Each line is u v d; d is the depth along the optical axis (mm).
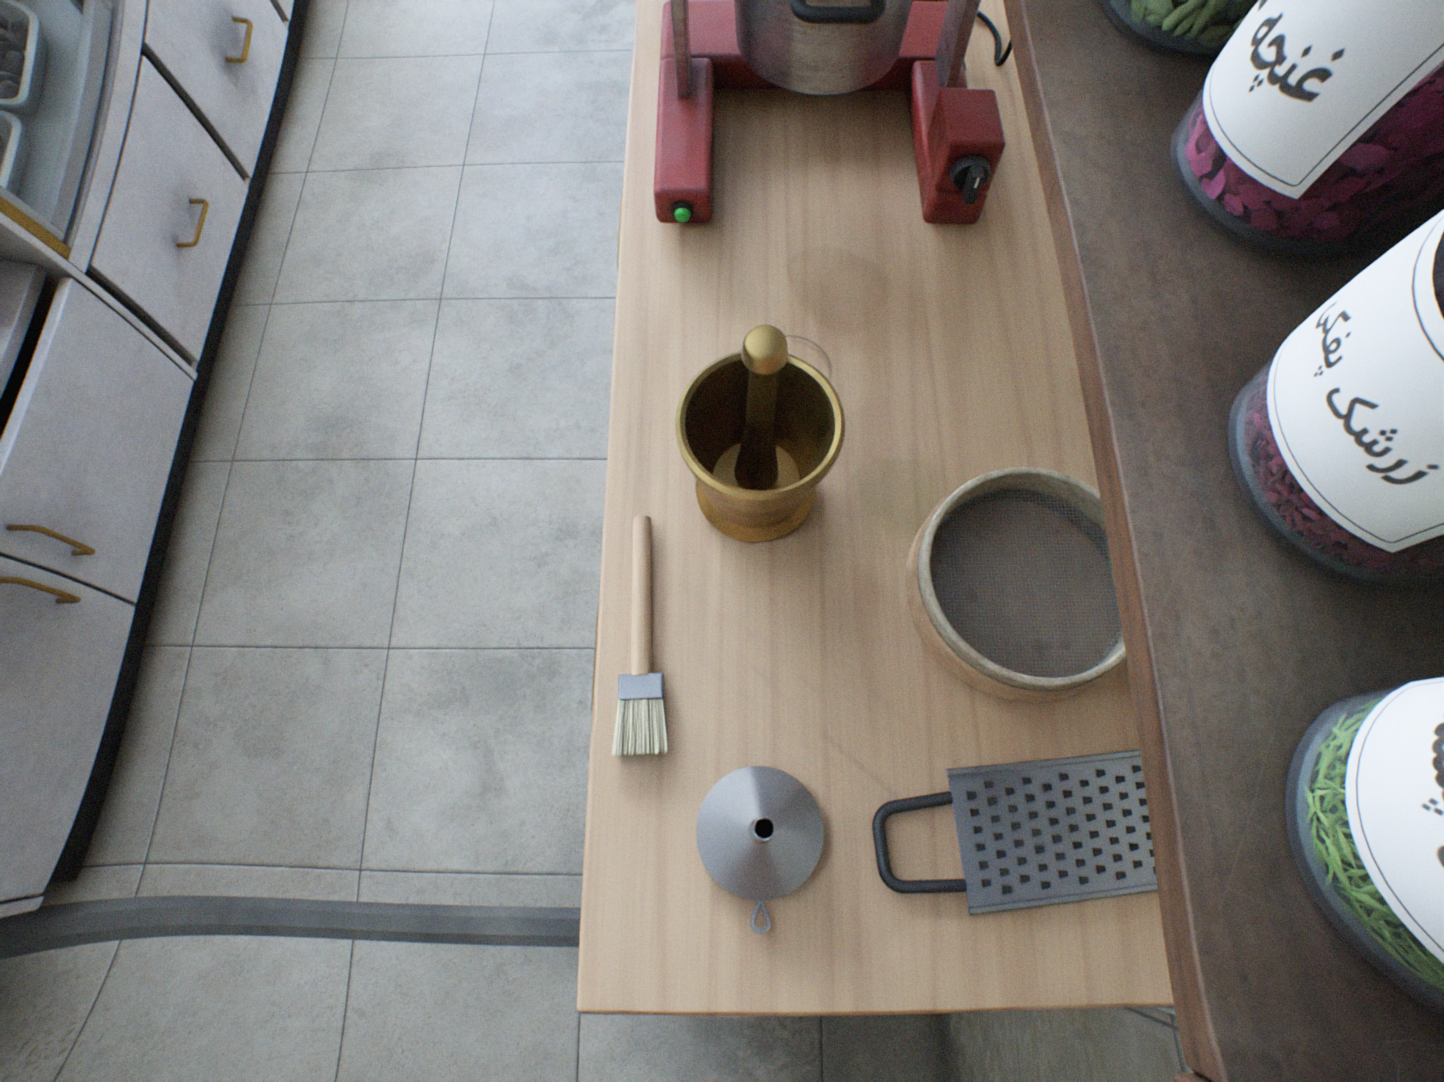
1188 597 288
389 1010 1340
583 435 1707
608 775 599
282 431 1716
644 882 574
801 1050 1319
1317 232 329
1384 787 224
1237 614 286
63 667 1308
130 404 1449
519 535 1632
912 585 615
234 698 1522
